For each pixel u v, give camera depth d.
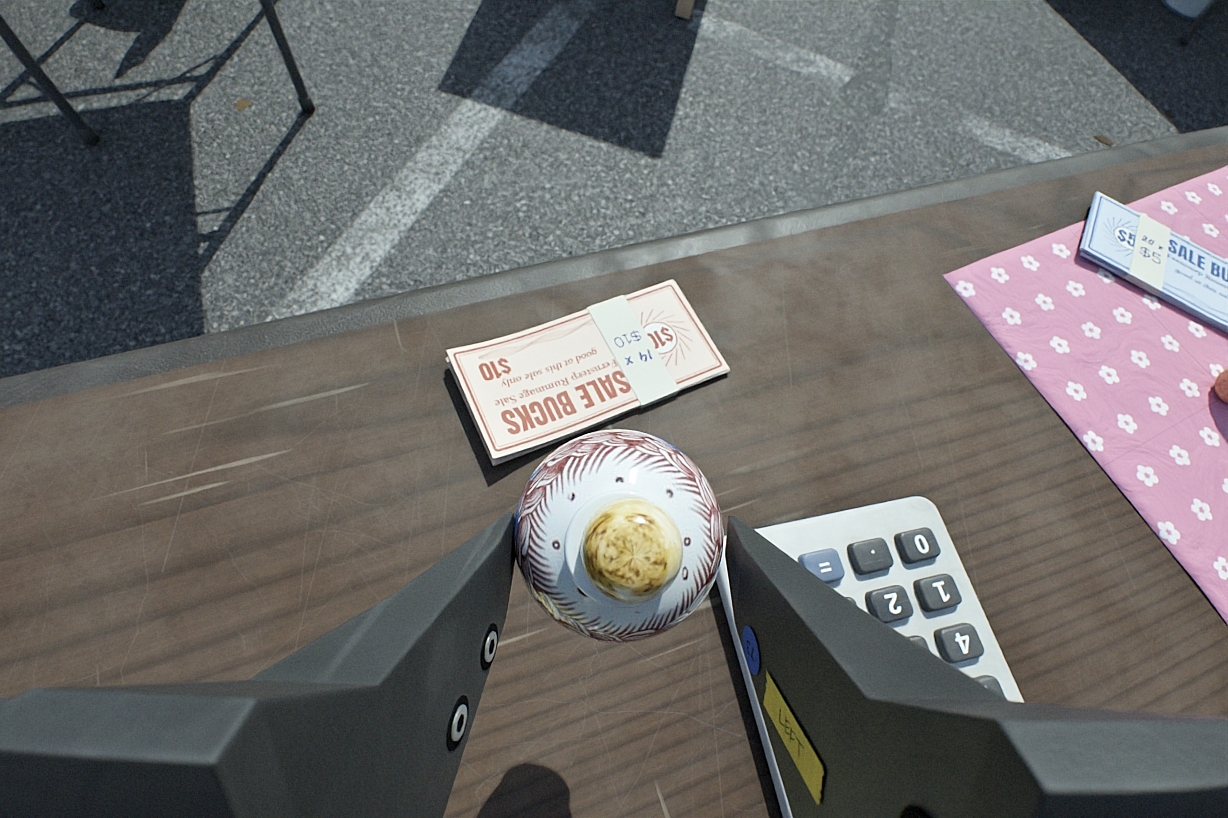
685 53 1.607
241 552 0.240
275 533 0.245
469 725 0.099
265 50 1.454
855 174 1.456
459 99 1.439
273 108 1.368
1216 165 0.421
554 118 1.440
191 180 1.251
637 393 0.286
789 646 0.087
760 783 0.221
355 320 0.294
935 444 0.294
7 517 0.237
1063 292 0.348
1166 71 1.820
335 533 0.247
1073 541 0.278
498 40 1.555
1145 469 0.299
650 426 0.283
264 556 0.241
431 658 0.082
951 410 0.304
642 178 1.378
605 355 0.294
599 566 0.090
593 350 0.294
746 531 0.113
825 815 0.077
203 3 1.513
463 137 1.382
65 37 1.412
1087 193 0.391
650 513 0.093
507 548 0.116
